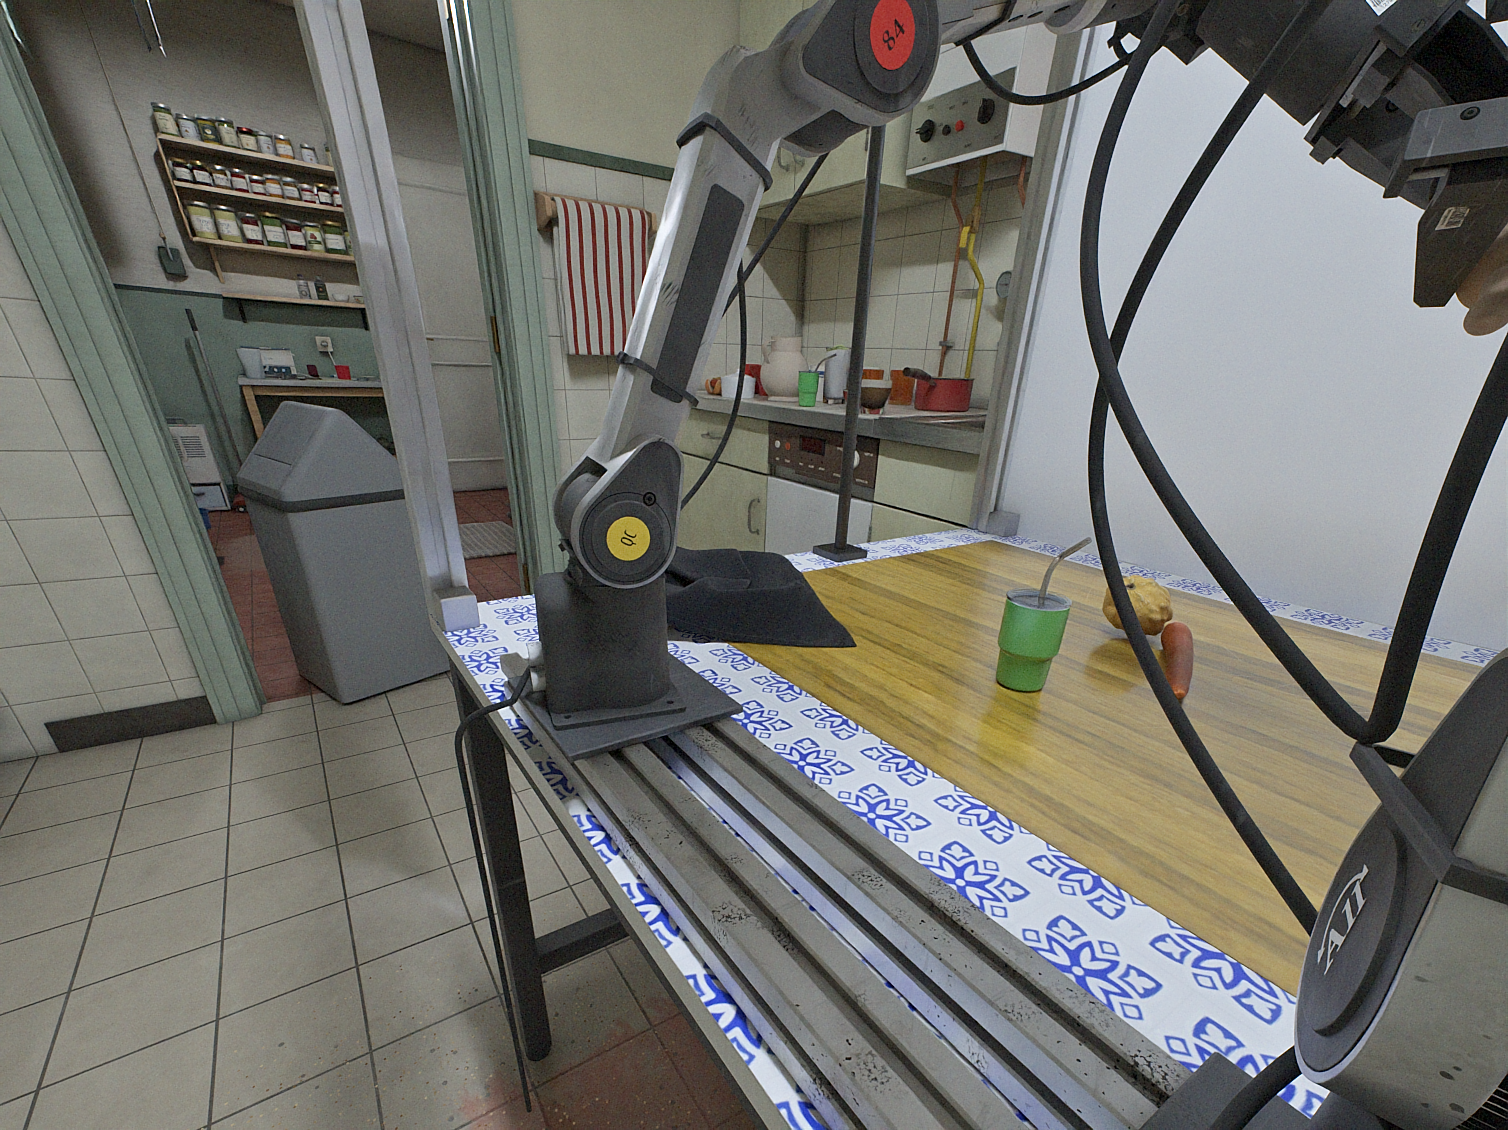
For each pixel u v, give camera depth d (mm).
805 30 340
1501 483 720
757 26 1921
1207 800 474
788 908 315
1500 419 130
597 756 427
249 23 3873
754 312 2401
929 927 307
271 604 2895
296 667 2350
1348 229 769
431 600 724
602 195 2004
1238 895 389
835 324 2368
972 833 434
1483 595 747
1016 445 1152
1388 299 755
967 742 535
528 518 2305
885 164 1737
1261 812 463
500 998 1184
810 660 670
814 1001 270
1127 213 938
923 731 549
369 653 2104
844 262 2268
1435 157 336
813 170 475
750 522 2023
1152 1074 247
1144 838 433
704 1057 1097
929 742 534
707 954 329
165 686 1901
